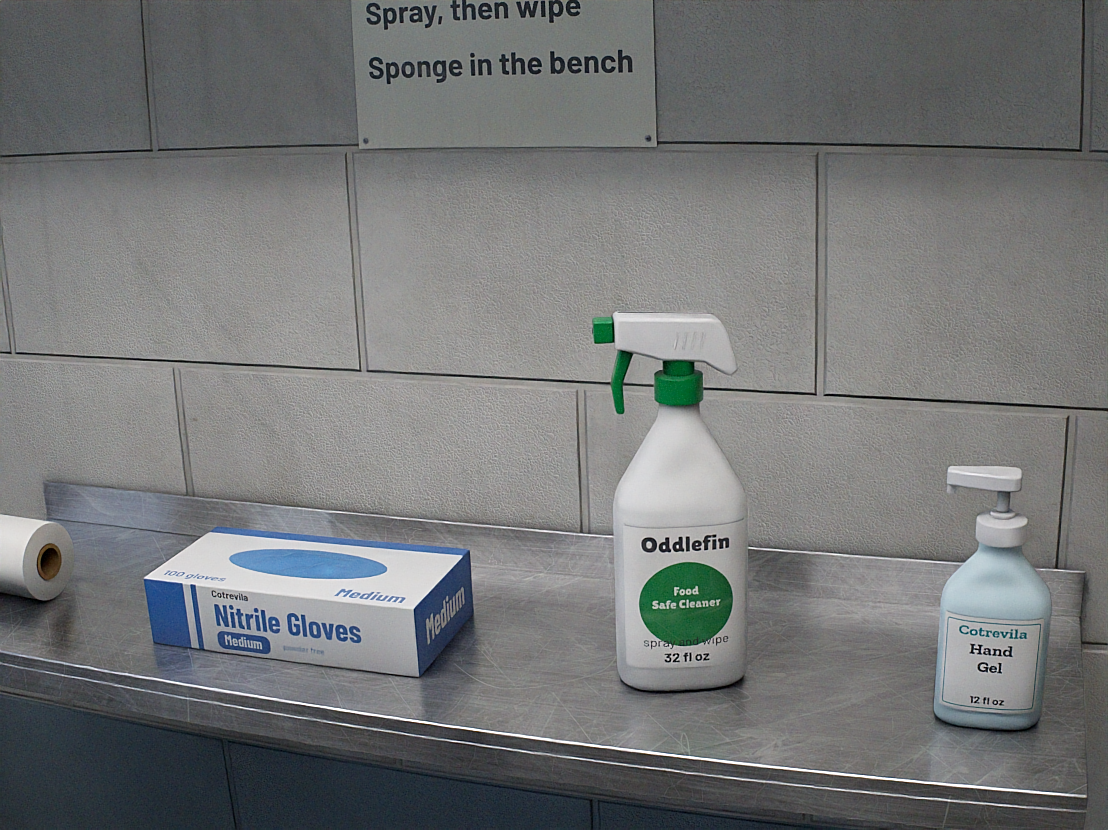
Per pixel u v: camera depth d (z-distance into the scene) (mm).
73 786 1486
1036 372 1046
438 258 1173
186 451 1307
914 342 1069
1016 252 1027
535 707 977
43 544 1161
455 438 1214
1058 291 1024
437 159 1149
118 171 1247
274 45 1166
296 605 1038
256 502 1297
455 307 1180
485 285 1166
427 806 1335
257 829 1414
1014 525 881
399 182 1165
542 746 935
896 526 1114
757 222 1082
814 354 1097
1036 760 872
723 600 972
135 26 1202
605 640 1080
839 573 1131
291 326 1234
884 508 1113
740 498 964
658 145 1089
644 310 1130
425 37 1121
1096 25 963
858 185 1050
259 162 1200
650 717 957
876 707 956
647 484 956
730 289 1103
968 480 889
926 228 1043
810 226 1070
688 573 962
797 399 1111
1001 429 1066
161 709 1034
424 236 1171
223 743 1394
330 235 1198
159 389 1297
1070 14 967
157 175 1236
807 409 1110
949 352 1063
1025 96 993
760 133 1062
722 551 961
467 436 1210
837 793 877
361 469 1252
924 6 998
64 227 1283
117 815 1476
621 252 1122
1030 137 1000
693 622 973
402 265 1185
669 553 958
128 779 1454
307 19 1150
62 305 1308
